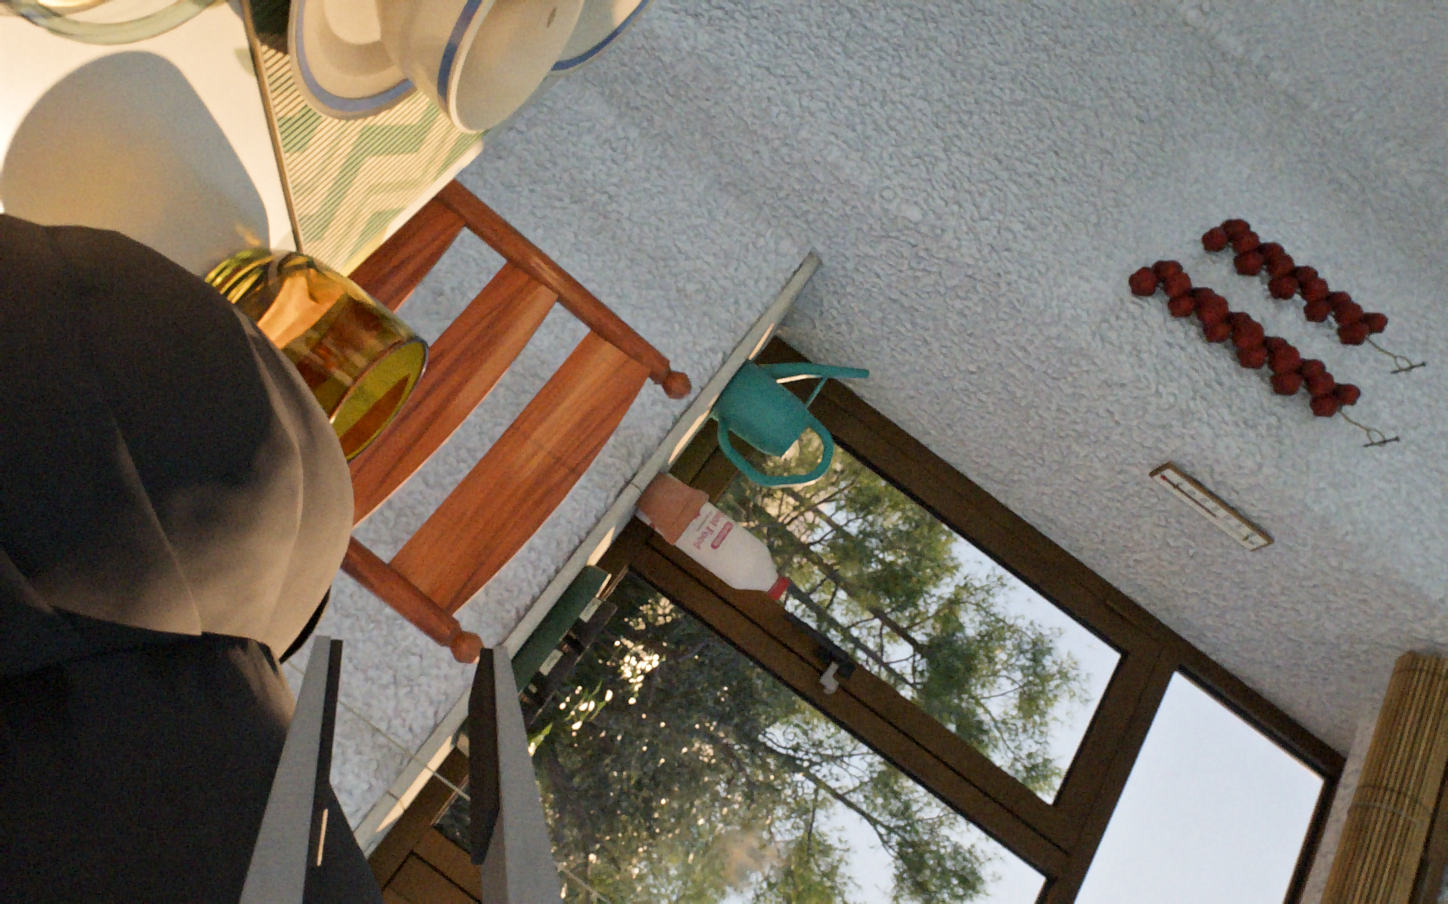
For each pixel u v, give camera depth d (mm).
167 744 238
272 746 268
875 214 1552
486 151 1638
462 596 946
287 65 392
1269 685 1886
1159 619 1925
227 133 394
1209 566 1729
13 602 210
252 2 352
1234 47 1832
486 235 1032
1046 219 1573
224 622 270
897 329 1725
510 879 143
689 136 1655
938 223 1515
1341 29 1715
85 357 220
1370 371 1635
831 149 1512
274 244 478
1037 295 1514
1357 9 1680
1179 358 1540
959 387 1748
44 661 225
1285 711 1920
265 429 264
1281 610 1712
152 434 231
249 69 381
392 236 1014
